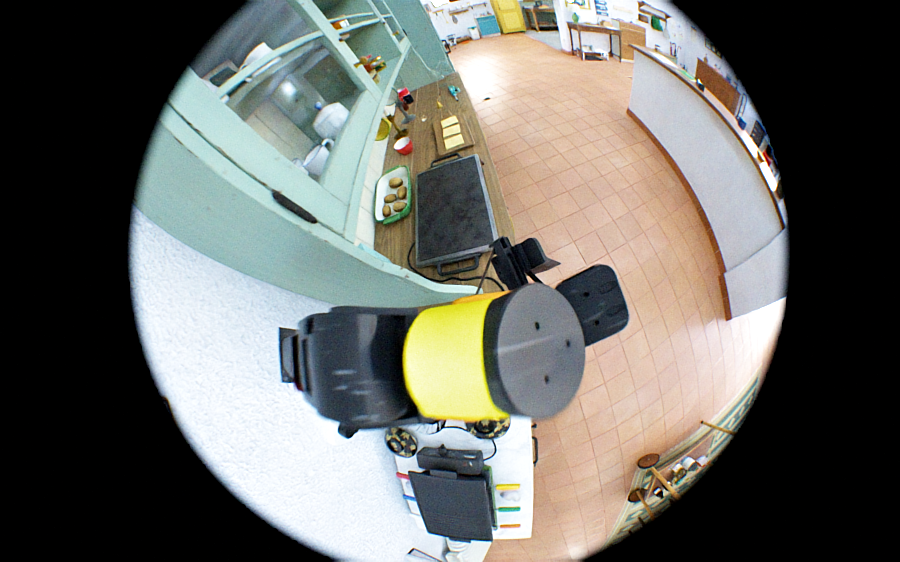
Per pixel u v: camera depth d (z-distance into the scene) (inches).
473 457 15.14
